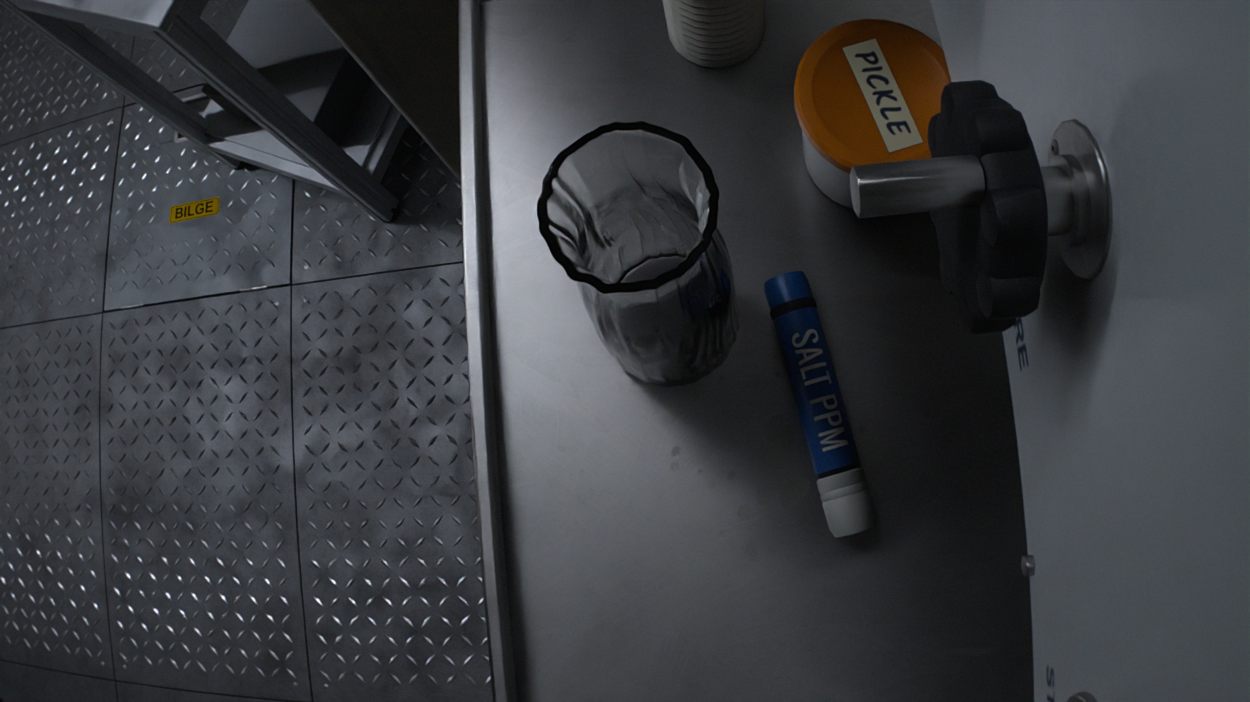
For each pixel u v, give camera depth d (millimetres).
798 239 522
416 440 1387
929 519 475
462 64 565
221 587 1381
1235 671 129
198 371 1476
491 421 514
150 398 1480
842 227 520
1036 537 262
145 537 1423
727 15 492
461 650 1302
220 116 1411
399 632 1322
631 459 509
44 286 1580
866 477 486
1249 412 130
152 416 1472
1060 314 231
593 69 567
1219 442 142
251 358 1464
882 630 465
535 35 579
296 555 1375
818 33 550
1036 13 214
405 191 1486
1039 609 258
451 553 1339
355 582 1350
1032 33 220
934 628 460
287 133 1092
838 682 462
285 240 1503
